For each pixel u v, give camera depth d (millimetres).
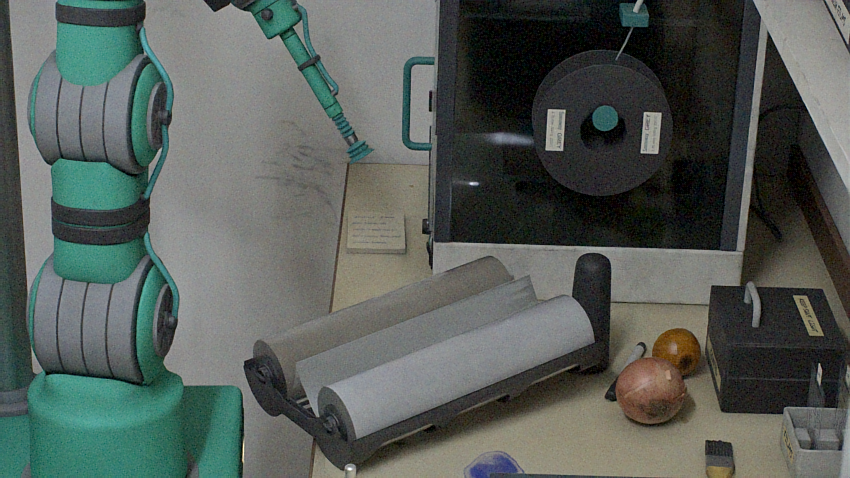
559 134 2181
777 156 2752
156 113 1706
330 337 2077
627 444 2034
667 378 2036
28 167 2767
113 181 1699
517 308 2135
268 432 2947
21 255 1928
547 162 2195
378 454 1999
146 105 1685
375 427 1939
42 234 2811
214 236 2810
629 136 2181
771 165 2758
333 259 2825
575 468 1985
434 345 2012
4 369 1963
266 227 2804
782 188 2701
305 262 2827
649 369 2038
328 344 2072
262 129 2740
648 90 2158
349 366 2035
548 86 2212
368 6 2663
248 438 2952
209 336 2879
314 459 1986
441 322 2091
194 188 2779
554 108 2168
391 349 2060
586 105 2166
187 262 2828
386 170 2717
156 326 1749
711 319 2186
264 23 2052
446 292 2148
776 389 2089
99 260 1722
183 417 1831
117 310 1728
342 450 1944
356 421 1928
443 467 1979
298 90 2715
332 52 2691
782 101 2717
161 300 1756
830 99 1417
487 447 2019
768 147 2746
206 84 2712
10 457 1892
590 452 2016
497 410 2092
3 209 1892
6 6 1822
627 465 1994
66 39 1672
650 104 2165
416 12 2666
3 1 1815
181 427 1826
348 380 1959
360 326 2094
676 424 2076
